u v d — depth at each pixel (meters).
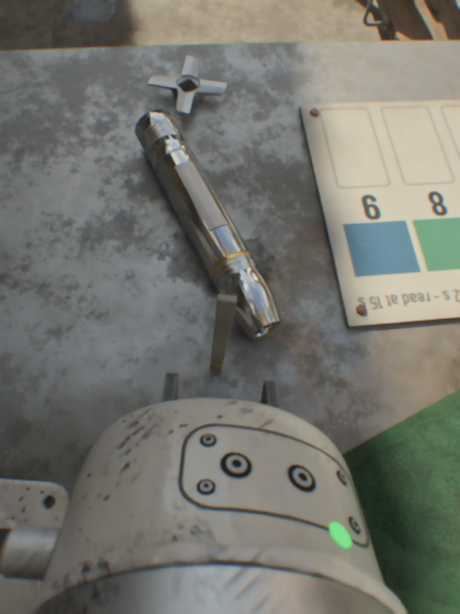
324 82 0.304
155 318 0.233
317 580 0.069
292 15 1.666
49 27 1.571
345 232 0.255
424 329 0.240
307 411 0.220
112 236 0.250
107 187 0.262
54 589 0.074
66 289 0.237
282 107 0.293
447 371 0.231
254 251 0.251
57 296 0.235
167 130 0.251
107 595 0.066
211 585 0.065
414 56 0.320
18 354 0.222
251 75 0.302
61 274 0.240
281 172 0.273
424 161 0.278
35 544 0.101
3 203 0.254
